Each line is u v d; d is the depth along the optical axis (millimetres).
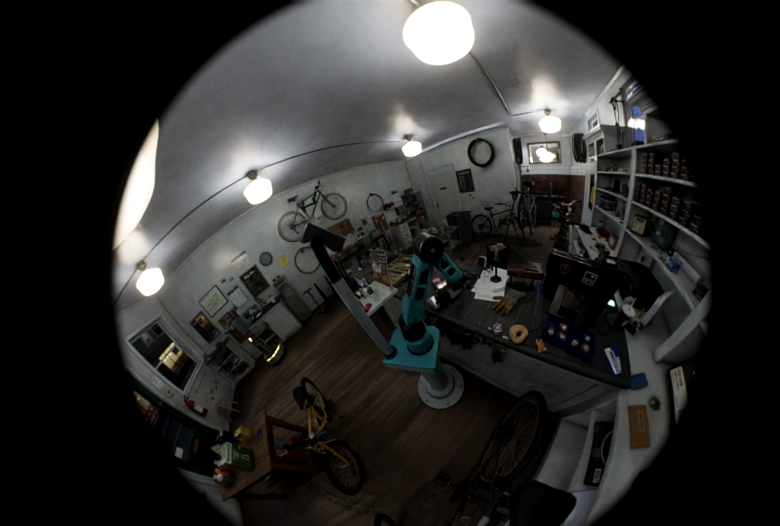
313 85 400
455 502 329
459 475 519
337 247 430
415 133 2151
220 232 1358
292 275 2785
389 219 4402
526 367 648
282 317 2401
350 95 697
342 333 2312
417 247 485
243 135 407
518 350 580
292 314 2679
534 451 253
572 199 2392
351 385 1472
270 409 1165
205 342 1184
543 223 3436
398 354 757
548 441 456
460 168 3225
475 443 708
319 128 1014
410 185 4628
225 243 1495
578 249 1344
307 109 629
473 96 991
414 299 570
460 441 762
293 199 2197
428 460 684
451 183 3706
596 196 946
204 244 1115
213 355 1206
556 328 544
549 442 445
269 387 1519
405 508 333
